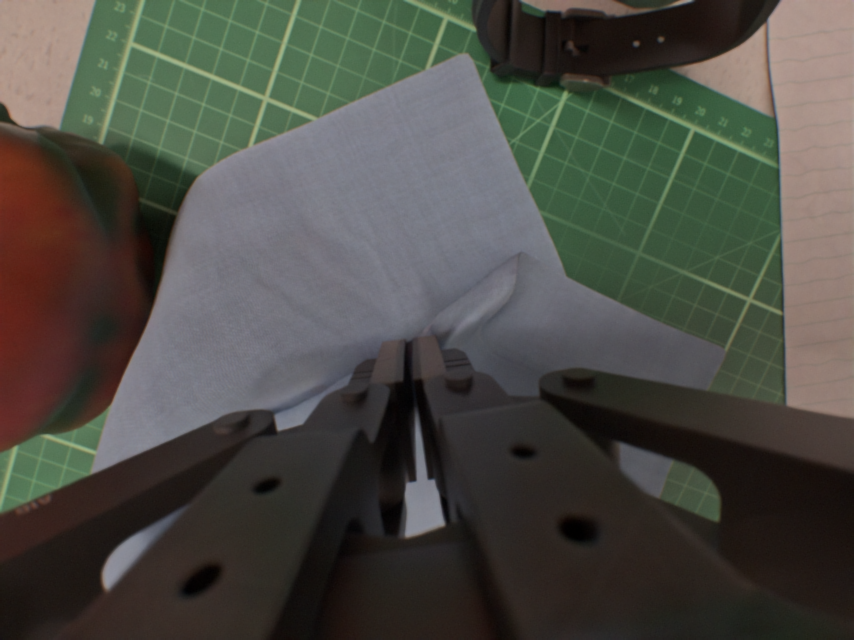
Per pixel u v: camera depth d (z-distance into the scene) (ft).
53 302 0.276
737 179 0.446
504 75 0.402
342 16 0.411
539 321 0.449
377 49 0.416
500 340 0.444
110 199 0.325
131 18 0.404
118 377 0.359
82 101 0.412
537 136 0.433
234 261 0.353
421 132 0.424
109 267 0.315
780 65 0.437
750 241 0.455
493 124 0.426
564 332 0.453
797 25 0.432
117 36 0.406
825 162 0.444
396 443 0.201
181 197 0.428
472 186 0.433
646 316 0.457
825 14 0.431
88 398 0.339
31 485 0.462
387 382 0.226
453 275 0.436
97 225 0.299
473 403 0.174
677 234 0.451
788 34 0.433
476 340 0.414
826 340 0.471
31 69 0.415
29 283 0.261
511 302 0.437
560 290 0.445
